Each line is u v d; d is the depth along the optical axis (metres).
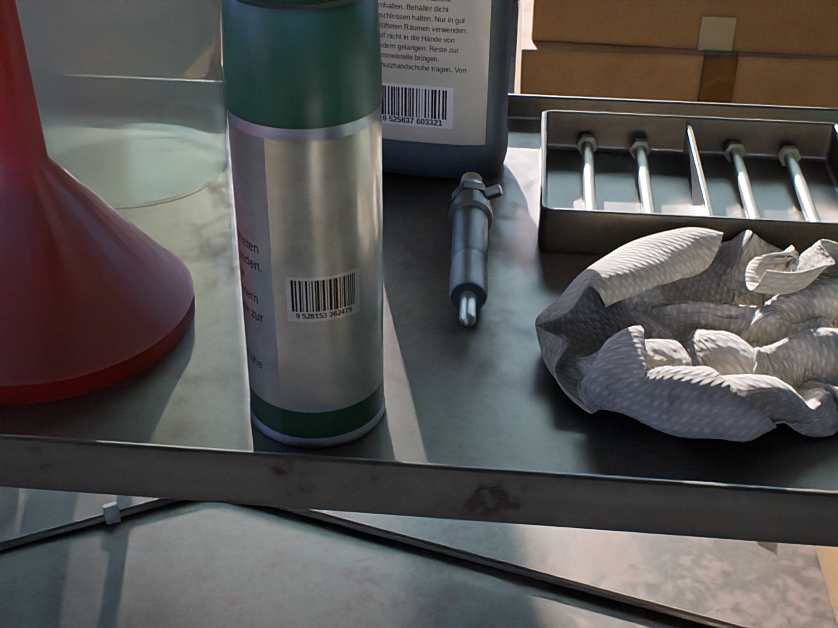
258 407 0.558
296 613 0.748
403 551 0.796
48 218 0.590
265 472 0.526
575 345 0.625
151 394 0.589
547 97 0.873
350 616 0.747
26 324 0.581
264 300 0.518
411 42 0.745
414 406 0.583
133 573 0.777
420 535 0.809
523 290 0.676
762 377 0.547
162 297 0.624
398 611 0.750
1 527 0.813
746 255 0.673
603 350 0.571
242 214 0.504
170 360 0.614
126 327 0.601
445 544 0.802
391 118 0.775
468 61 0.746
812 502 0.505
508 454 0.552
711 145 0.821
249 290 0.524
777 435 0.565
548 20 1.698
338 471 0.522
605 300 0.606
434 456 0.550
